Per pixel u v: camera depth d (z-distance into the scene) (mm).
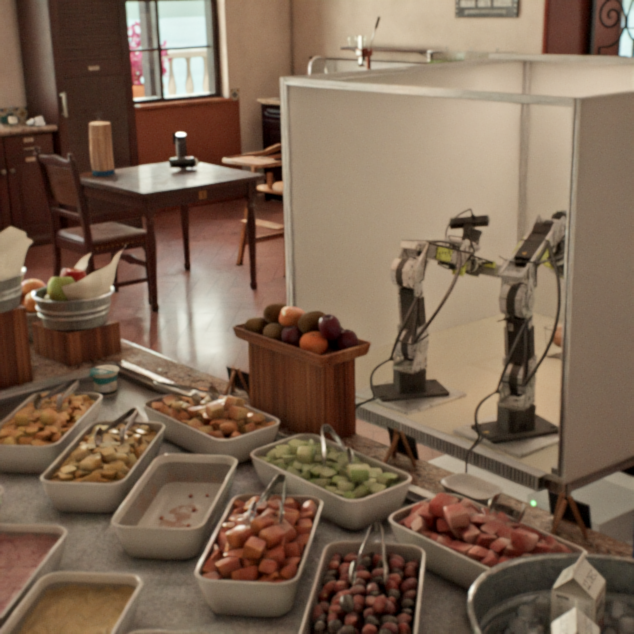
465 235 3568
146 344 6381
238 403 2553
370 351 3879
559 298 2964
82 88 8841
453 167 3963
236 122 10433
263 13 10389
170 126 9990
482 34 8939
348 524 2176
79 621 1824
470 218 3631
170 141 10020
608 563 1639
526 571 1639
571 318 2752
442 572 1994
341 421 2579
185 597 1970
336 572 1917
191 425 2524
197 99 10224
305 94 3494
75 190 6693
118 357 3200
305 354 2504
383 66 9806
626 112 2719
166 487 2359
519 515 1987
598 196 2720
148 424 2550
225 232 9218
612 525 3506
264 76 10534
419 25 9417
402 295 3370
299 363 2571
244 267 8064
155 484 2323
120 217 9266
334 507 2179
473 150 4008
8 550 2054
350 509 2151
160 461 2362
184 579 2028
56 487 2260
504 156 4115
